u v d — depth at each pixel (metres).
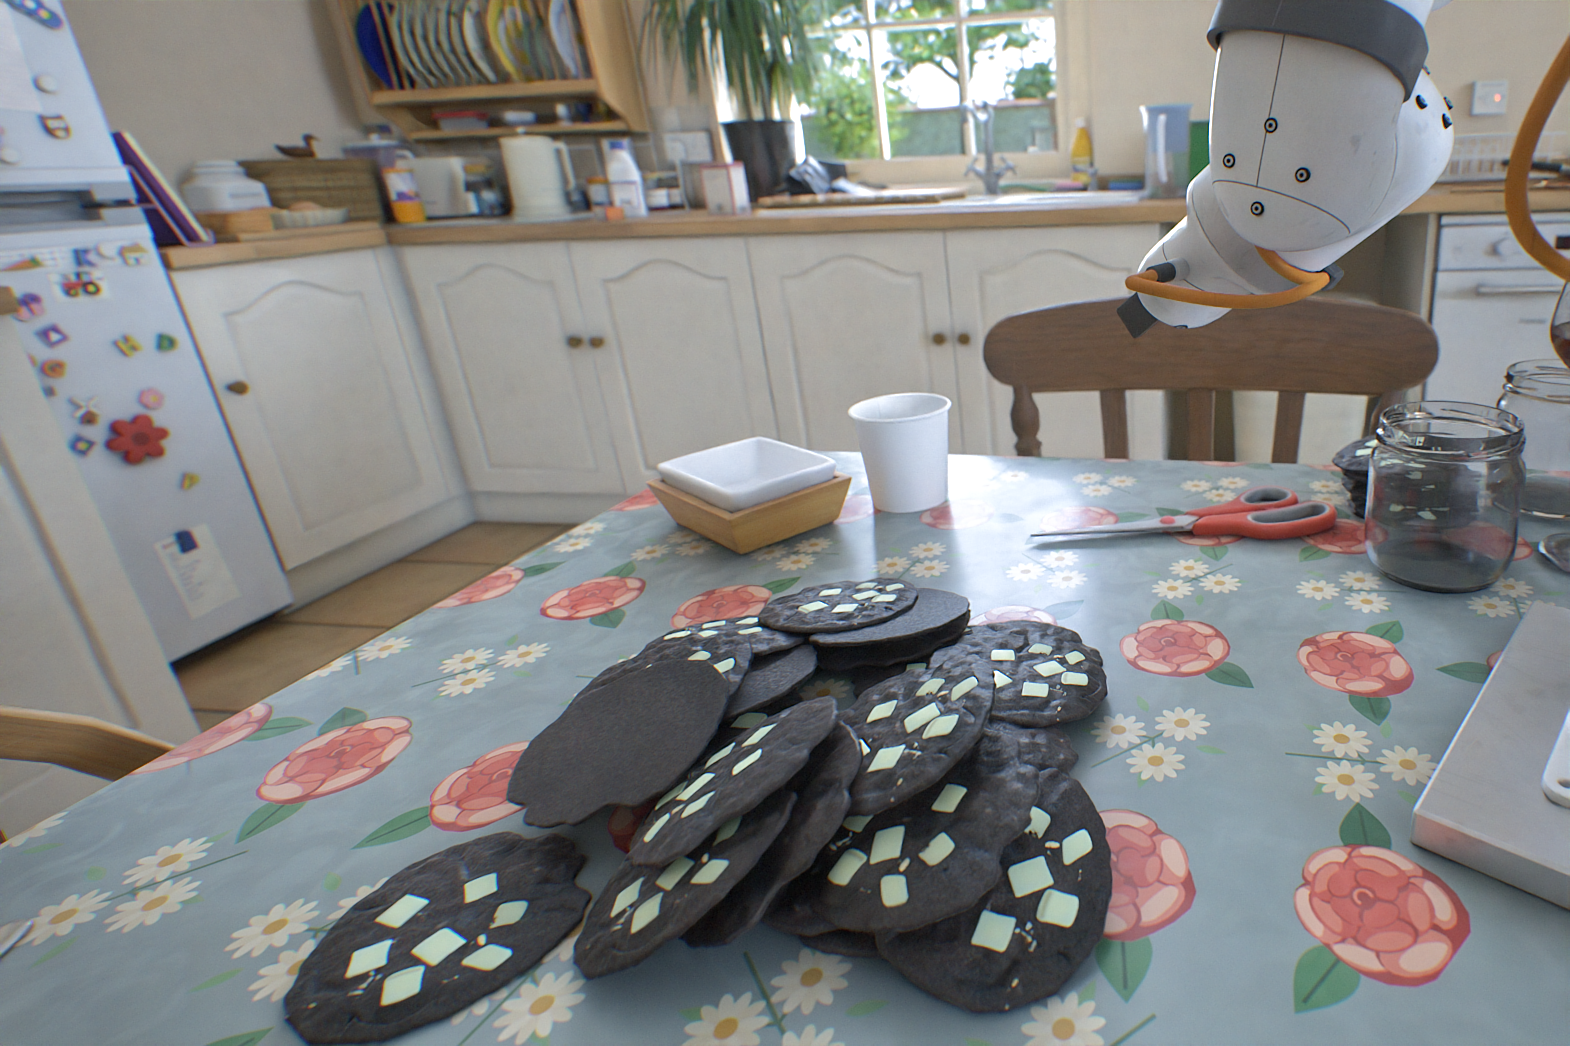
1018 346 0.947
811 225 2.177
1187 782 0.368
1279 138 0.334
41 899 0.332
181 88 2.398
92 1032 0.278
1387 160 0.342
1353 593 0.517
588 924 0.304
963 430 2.327
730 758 0.342
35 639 1.291
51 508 1.306
